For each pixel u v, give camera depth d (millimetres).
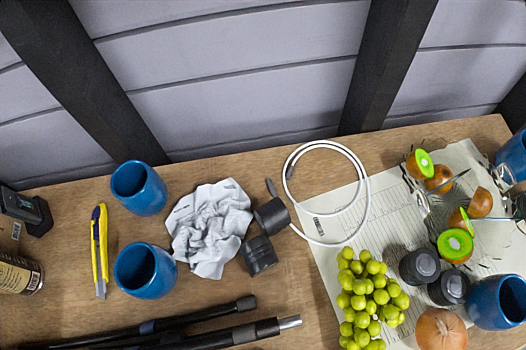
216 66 497
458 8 448
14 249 484
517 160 448
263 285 452
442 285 390
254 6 423
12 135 542
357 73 535
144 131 581
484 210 432
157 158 637
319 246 475
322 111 656
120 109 482
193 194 525
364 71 500
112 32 404
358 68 526
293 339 414
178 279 462
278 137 721
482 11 454
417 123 762
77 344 404
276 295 444
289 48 487
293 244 479
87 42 390
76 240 500
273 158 557
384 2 383
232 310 423
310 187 524
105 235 490
